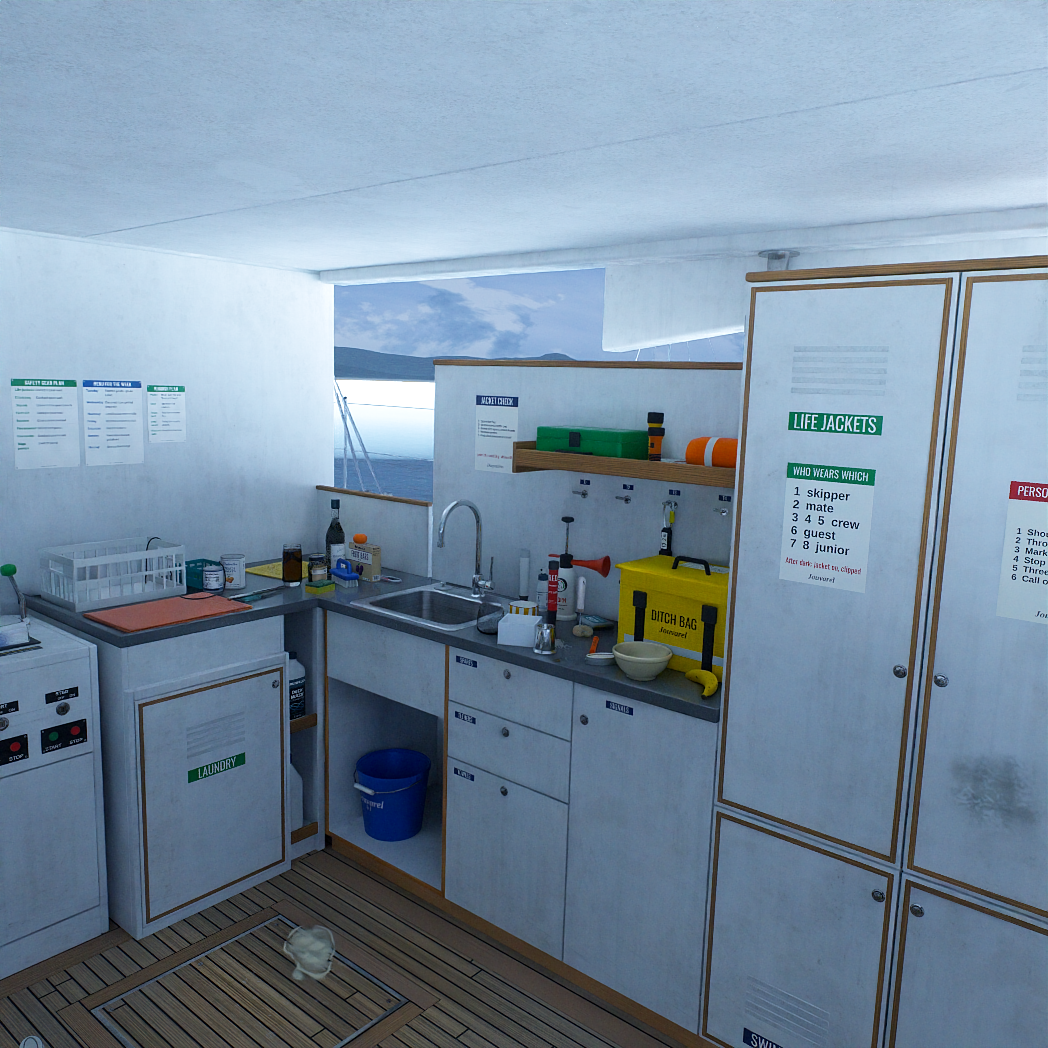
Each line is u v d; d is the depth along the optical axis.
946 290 1.721
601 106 1.419
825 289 1.873
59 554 3.106
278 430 3.725
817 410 1.909
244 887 2.959
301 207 2.346
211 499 3.527
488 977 2.568
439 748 3.577
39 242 2.937
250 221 2.585
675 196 2.072
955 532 1.756
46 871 2.558
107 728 2.672
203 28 1.148
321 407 3.878
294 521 3.841
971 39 1.108
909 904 1.884
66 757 2.563
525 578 2.880
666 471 2.491
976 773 1.774
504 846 2.636
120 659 2.574
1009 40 1.108
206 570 3.159
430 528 3.486
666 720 2.230
